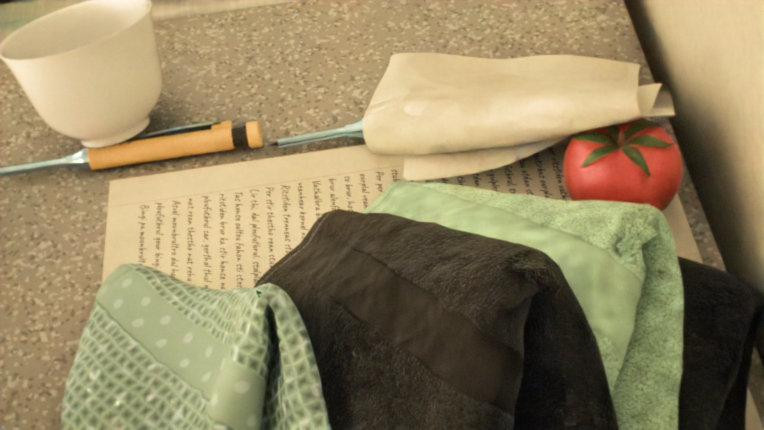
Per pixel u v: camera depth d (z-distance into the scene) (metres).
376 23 0.698
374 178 0.614
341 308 0.476
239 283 0.577
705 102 0.600
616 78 0.614
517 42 0.674
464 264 0.449
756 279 0.556
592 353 0.432
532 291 0.429
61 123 0.612
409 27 0.692
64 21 0.654
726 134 0.571
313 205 0.606
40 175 0.642
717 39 0.564
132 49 0.601
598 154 0.549
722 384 0.471
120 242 0.603
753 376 0.513
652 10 0.683
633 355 0.470
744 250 0.568
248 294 0.485
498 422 0.422
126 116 0.615
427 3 0.705
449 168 0.595
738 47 0.533
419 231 0.481
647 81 0.642
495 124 0.572
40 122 0.670
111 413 0.507
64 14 0.654
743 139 0.545
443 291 0.446
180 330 0.526
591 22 0.679
